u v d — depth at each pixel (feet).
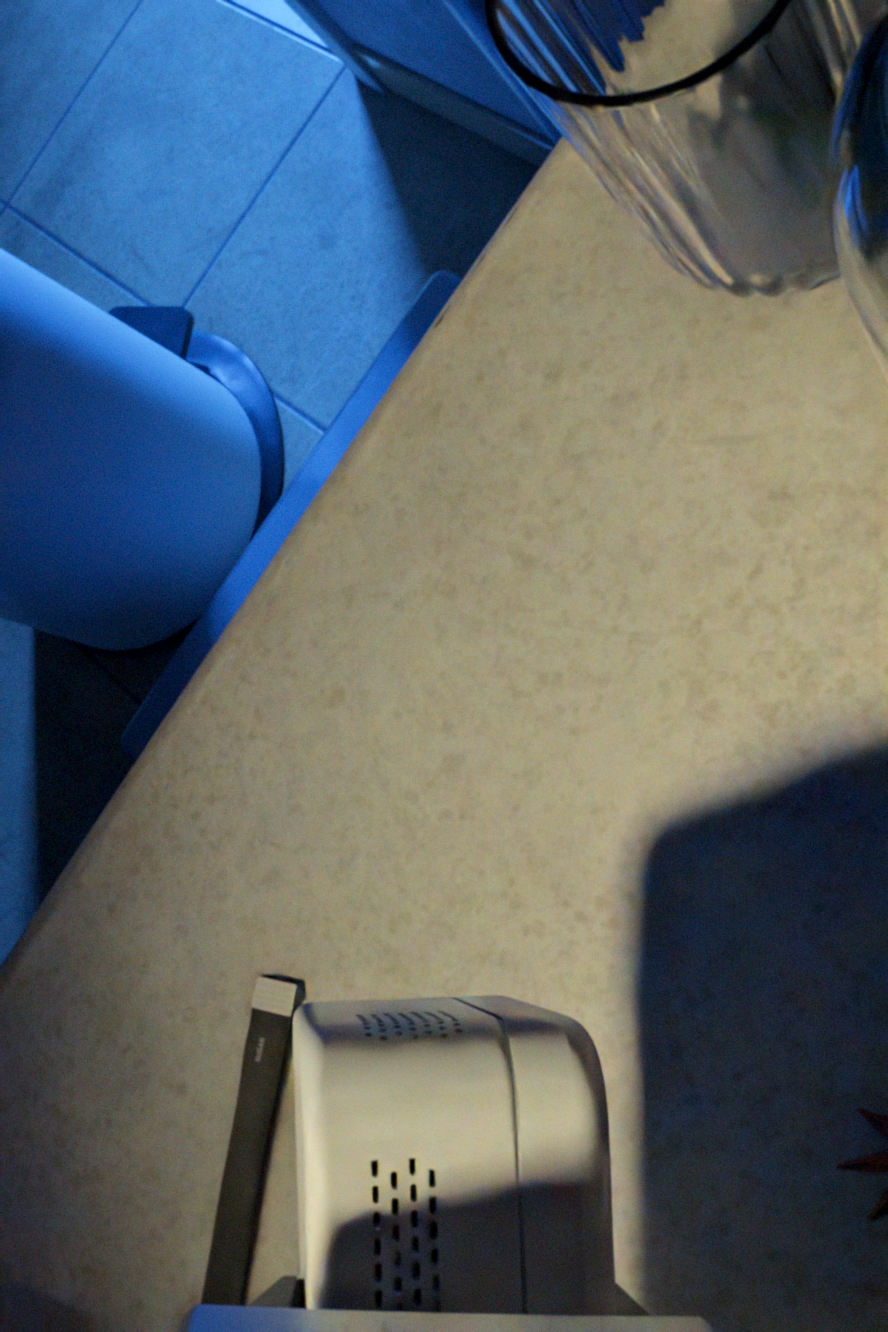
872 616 1.071
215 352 4.960
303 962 1.235
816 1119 1.028
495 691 1.198
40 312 3.868
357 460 1.299
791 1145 1.032
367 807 1.233
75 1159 1.306
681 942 1.094
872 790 1.050
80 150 5.474
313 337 4.822
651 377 1.183
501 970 1.155
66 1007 1.338
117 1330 1.256
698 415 1.159
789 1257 1.019
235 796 1.294
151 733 4.369
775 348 1.140
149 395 4.250
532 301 1.245
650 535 1.161
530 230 1.257
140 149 5.332
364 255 4.788
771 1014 1.055
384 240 4.762
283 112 5.053
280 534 4.281
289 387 4.830
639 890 1.116
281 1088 1.224
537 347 1.235
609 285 1.214
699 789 1.108
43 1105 1.332
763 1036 1.055
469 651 1.215
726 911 1.083
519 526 1.214
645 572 1.157
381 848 1.220
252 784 1.288
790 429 1.123
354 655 1.263
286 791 1.271
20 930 4.954
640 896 1.115
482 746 1.195
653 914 1.108
